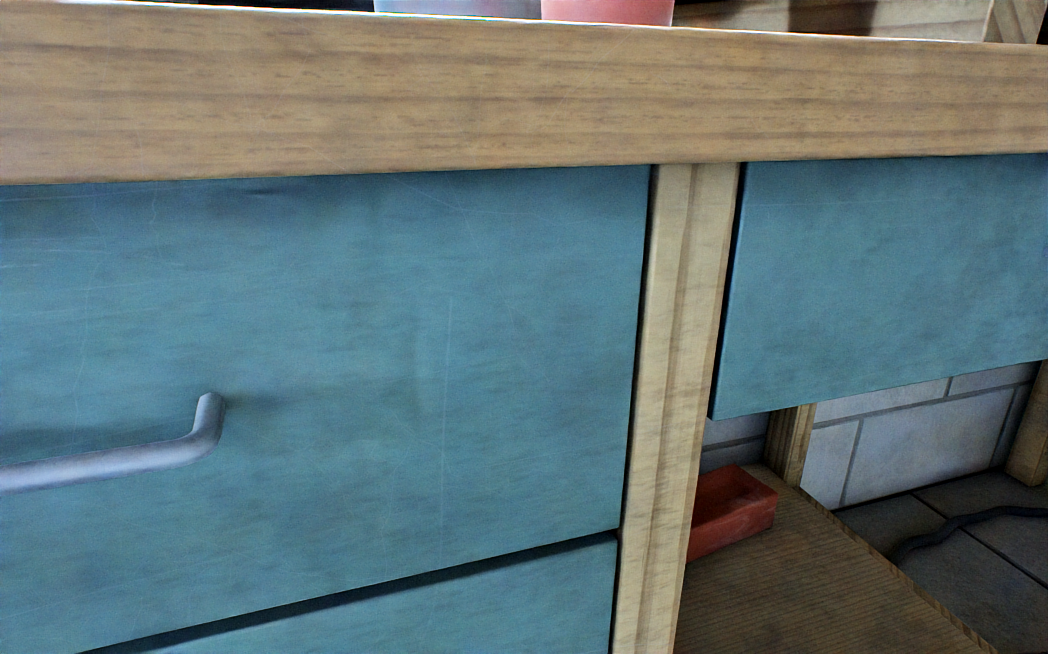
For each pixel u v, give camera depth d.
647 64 0.222
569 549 0.357
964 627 0.912
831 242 0.339
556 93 0.215
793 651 0.844
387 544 0.311
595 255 0.293
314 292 0.256
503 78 0.207
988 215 0.373
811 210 0.327
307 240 0.248
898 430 1.387
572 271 0.292
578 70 0.215
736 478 1.083
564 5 0.298
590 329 0.307
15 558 0.253
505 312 0.288
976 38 0.320
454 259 0.271
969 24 0.323
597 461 0.338
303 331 0.260
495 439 0.311
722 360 0.343
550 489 0.334
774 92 0.243
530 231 0.278
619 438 0.337
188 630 0.300
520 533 0.337
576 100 0.218
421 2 0.399
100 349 0.237
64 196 0.216
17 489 0.208
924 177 0.345
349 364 0.272
